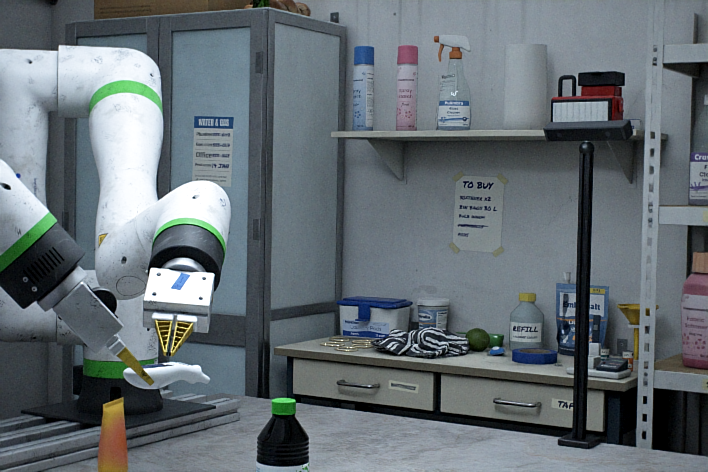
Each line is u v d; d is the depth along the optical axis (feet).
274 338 10.992
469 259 11.268
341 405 12.026
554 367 9.717
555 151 10.808
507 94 10.514
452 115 10.520
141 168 6.350
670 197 10.290
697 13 10.135
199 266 5.451
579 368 7.233
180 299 5.251
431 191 11.453
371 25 11.741
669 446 10.349
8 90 6.734
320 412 8.142
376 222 11.768
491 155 11.128
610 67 10.530
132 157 6.373
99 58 6.825
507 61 10.512
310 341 11.054
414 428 7.660
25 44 13.578
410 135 10.588
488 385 9.648
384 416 8.042
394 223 11.666
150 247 5.811
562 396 9.330
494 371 9.571
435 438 7.367
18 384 13.676
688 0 10.170
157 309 5.248
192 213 5.634
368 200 11.808
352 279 11.924
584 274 7.186
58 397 13.992
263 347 10.832
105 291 4.788
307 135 11.335
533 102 10.419
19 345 13.667
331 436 7.369
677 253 10.272
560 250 10.808
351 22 11.855
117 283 5.915
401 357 10.125
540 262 10.908
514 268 11.039
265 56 10.699
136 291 5.971
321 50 11.487
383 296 11.749
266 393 10.892
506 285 11.084
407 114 10.825
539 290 10.920
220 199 5.838
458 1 11.259
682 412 10.129
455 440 7.319
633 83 10.429
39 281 4.637
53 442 6.437
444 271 11.404
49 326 7.068
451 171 11.340
